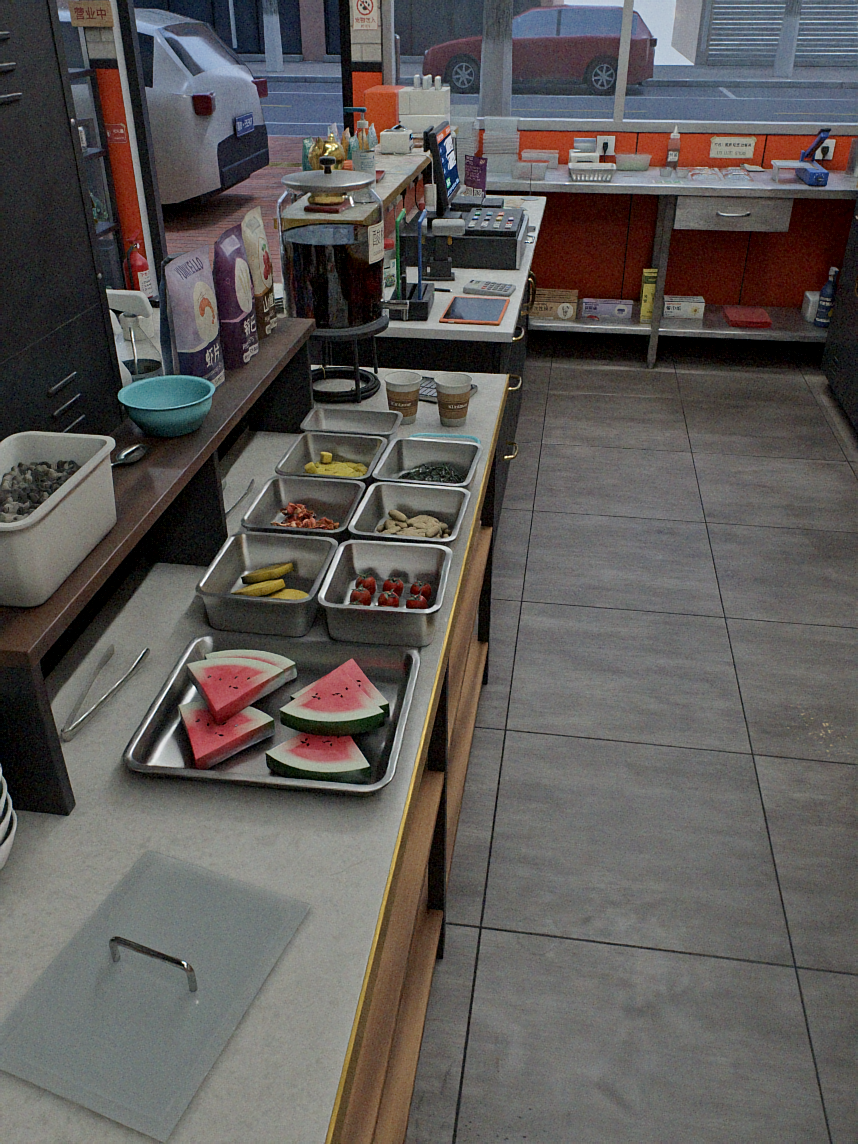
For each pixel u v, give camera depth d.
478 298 2.850
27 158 1.118
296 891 0.926
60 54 1.168
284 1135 0.729
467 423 1.924
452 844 1.910
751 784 2.252
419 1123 1.580
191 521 1.409
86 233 1.264
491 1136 1.562
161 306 1.849
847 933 1.897
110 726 1.133
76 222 1.237
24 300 1.133
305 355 1.793
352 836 0.986
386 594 1.320
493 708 2.490
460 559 1.465
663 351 4.942
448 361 2.670
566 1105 1.605
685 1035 1.712
